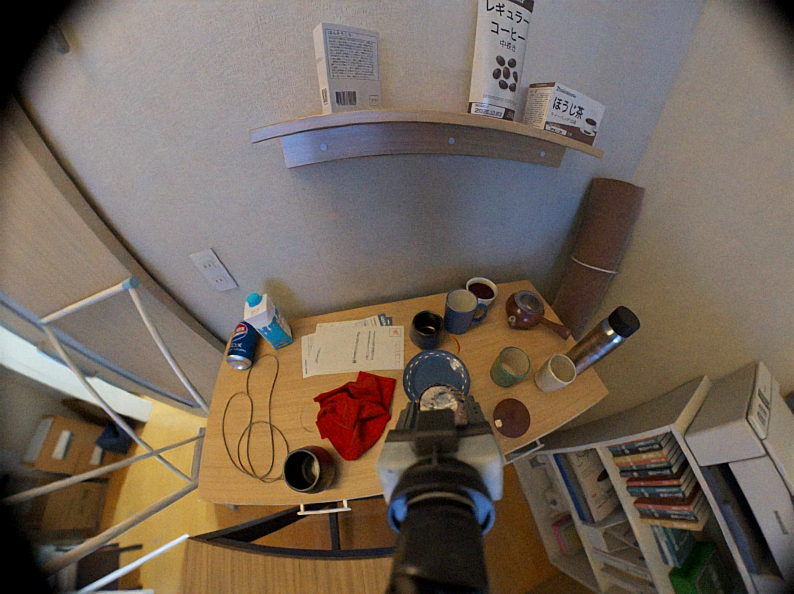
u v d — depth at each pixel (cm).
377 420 35.5
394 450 13.7
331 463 27.5
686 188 28.3
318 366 42.3
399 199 37.3
